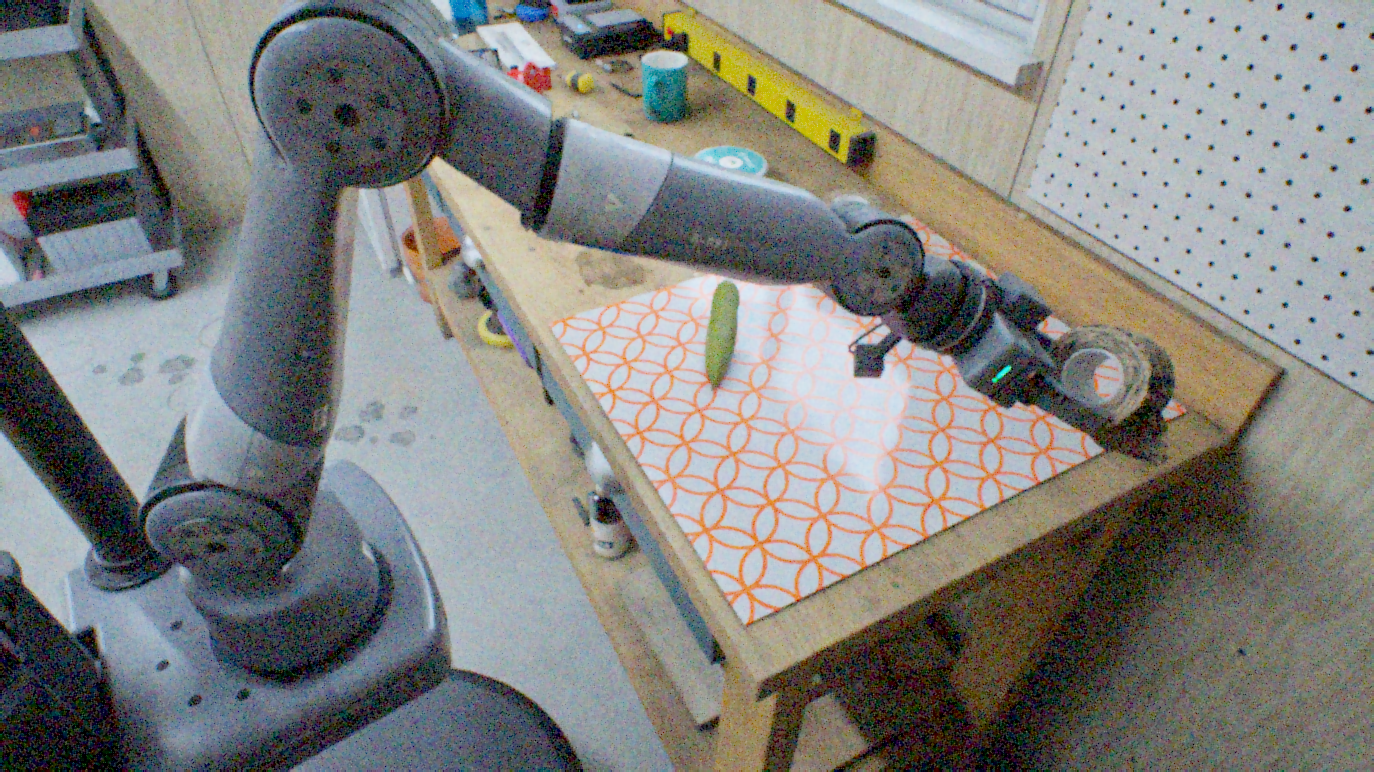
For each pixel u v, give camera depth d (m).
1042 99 0.938
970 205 1.063
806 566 0.713
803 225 0.511
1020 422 0.848
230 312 0.506
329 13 0.384
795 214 0.510
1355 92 0.648
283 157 0.432
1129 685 1.101
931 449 0.819
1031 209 1.001
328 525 0.706
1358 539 0.775
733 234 0.499
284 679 0.697
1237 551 0.893
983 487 0.782
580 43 1.578
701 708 1.266
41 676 0.594
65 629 0.683
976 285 0.567
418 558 0.795
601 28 1.598
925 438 0.830
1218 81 0.738
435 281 2.159
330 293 0.485
